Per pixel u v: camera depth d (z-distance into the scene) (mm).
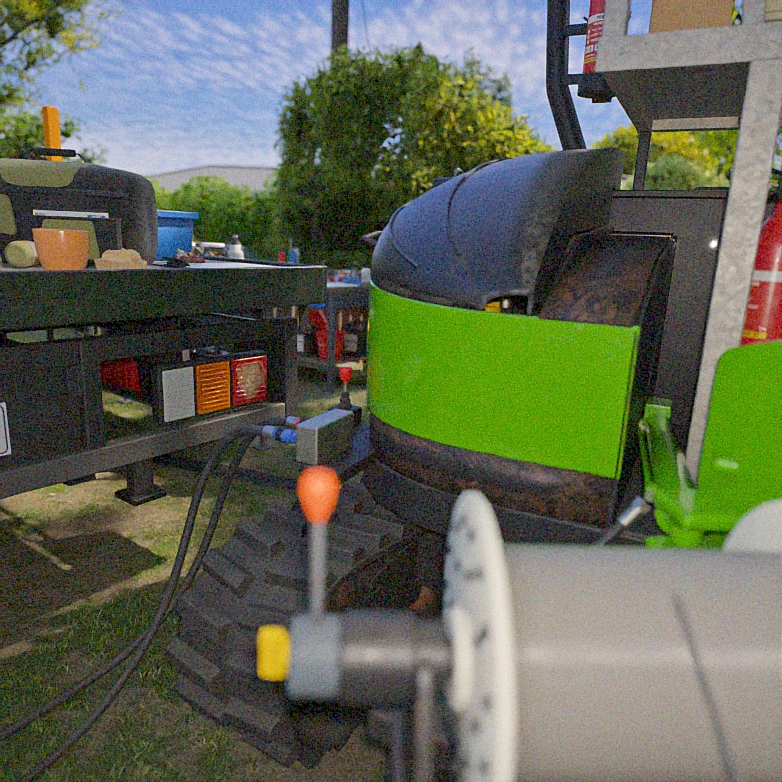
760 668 501
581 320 1075
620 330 1052
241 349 2309
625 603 523
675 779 514
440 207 1359
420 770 529
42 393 1513
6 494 1460
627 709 489
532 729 489
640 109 1494
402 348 1292
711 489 912
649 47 1119
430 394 1254
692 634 509
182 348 1786
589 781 518
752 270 1115
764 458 798
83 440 1612
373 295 1398
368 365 1456
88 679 1512
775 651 506
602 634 505
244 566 1307
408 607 1689
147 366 3036
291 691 551
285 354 2100
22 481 1483
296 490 2755
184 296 1671
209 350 5568
